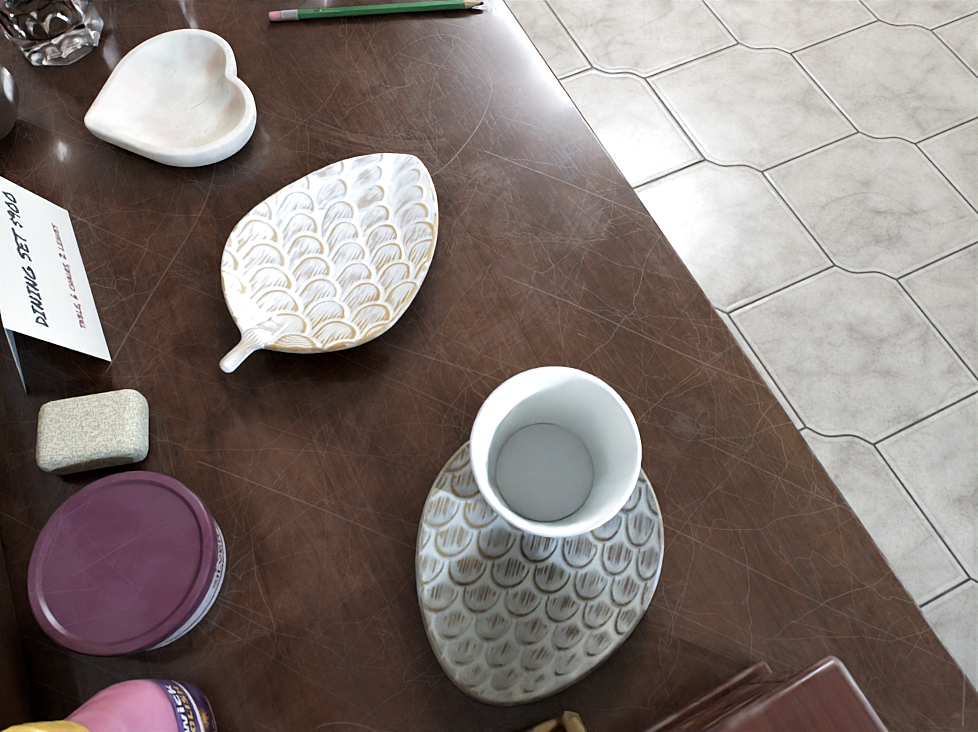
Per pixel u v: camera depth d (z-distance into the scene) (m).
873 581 0.420
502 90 0.572
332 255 0.496
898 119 1.627
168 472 0.445
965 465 1.300
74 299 0.475
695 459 0.450
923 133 1.611
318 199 0.507
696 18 1.752
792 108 1.638
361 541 0.428
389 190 0.510
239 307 0.464
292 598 0.415
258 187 0.532
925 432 1.325
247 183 0.534
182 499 0.402
